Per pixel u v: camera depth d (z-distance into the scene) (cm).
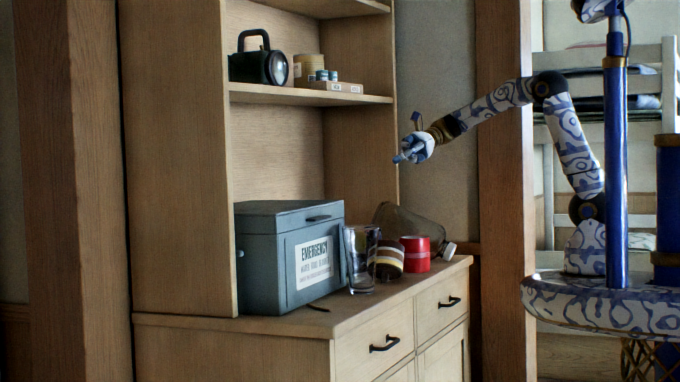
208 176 172.2
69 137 167.5
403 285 204.7
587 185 212.7
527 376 251.9
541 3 617.0
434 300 223.3
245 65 194.9
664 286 197.0
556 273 220.3
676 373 199.1
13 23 171.5
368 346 181.1
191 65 171.9
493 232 252.4
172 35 173.4
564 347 430.5
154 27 175.1
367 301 185.9
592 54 409.9
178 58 173.2
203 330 175.5
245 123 225.7
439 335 227.3
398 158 225.1
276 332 167.1
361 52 261.9
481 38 249.6
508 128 248.2
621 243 196.1
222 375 174.4
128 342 182.2
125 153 180.9
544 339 434.6
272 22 239.5
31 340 175.9
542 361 435.9
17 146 175.2
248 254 174.6
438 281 221.9
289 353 167.2
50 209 171.0
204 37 170.1
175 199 176.1
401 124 263.6
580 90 413.5
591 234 212.2
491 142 250.6
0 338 180.6
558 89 216.2
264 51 193.3
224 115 169.5
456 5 253.3
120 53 181.8
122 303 180.4
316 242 190.0
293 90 197.9
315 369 164.9
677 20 582.0
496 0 246.9
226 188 170.6
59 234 170.5
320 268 192.0
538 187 605.7
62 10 165.8
